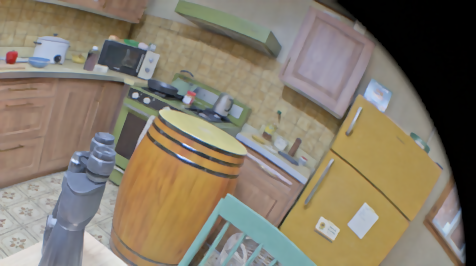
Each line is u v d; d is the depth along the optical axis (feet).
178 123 4.394
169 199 4.676
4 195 6.492
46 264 1.631
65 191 1.407
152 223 5.019
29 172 6.715
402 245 5.510
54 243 1.549
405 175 3.540
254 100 6.749
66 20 5.876
